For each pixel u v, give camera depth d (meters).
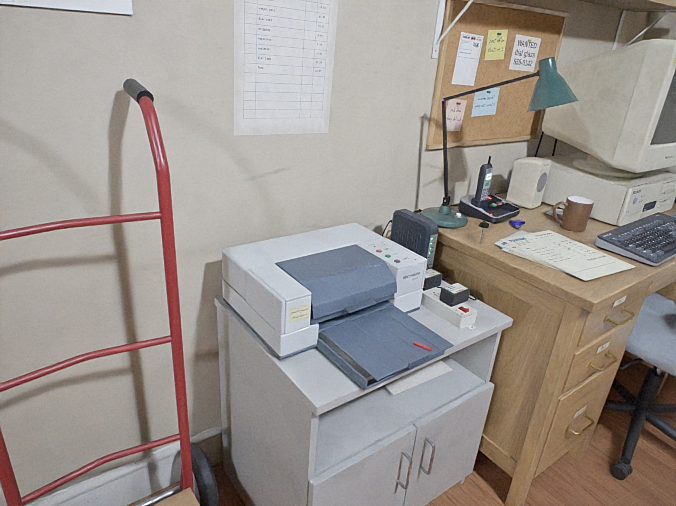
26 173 0.934
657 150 1.517
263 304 1.030
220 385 1.360
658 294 1.813
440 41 1.439
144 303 1.184
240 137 1.171
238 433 1.315
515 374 1.341
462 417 1.292
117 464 1.315
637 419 1.678
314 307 1.011
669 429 1.656
